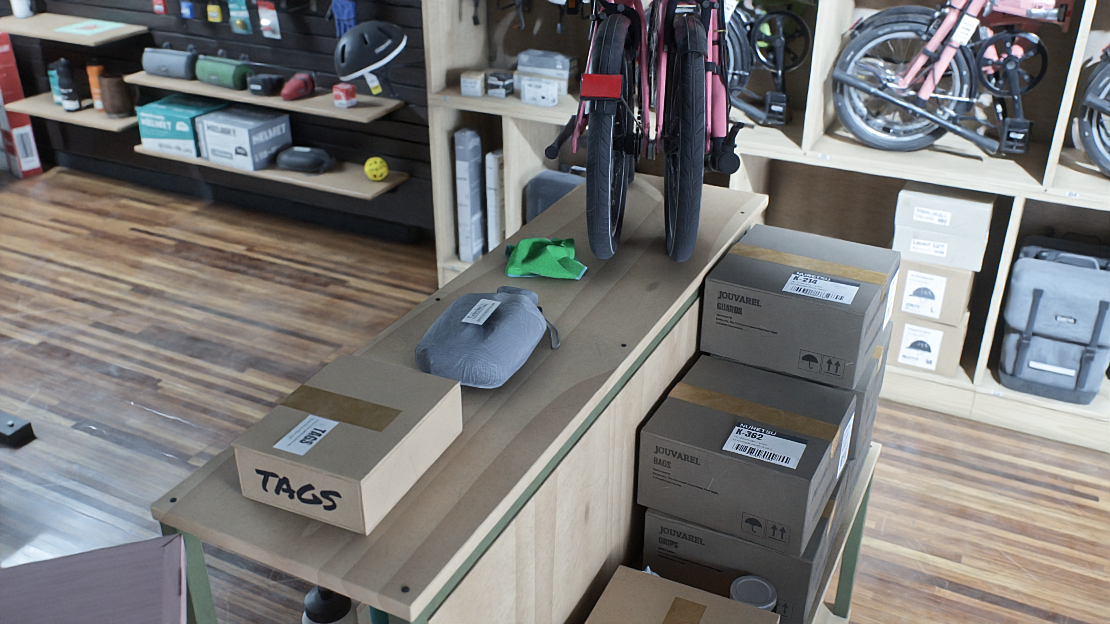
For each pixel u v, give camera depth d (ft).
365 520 3.654
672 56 5.685
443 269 12.726
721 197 6.565
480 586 3.871
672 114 5.531
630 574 5.089
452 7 11.661
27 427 10.067
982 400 10.237
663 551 5.381
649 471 5.231
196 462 9.739
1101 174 9.388
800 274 5.633
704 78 5.001
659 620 4.816
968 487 9.411
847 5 10.103
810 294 5.425
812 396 5.422
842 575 7.104
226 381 11.016
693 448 5.036
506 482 3.961
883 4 10.282
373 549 3.622
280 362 11.366
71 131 16.322
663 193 6.625
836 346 5.406
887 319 5.989
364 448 3.744
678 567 5.384
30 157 16.353
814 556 5.023
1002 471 9.624
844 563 7.053
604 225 5.185
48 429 10.220
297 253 13.894
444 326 4.615
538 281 5.498
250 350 11.598
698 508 5.178
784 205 11.671
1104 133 9.425
